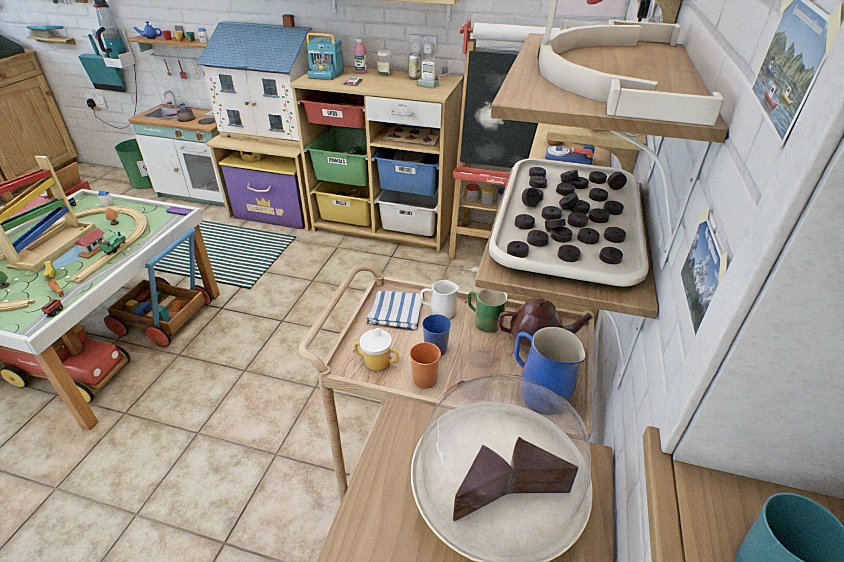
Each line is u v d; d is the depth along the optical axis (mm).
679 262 742
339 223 3041
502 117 694
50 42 3249
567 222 976
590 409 1131
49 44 3277
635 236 935
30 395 2060
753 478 596
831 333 459
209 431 1933
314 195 2974
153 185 3329
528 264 848
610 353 1187
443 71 2690
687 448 596
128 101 3371
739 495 579
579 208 995
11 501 1702
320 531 1635
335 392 2095
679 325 698
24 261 1950
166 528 1637
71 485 1751
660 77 799
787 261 431
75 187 2427
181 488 1747
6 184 1867
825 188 389
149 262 2001
